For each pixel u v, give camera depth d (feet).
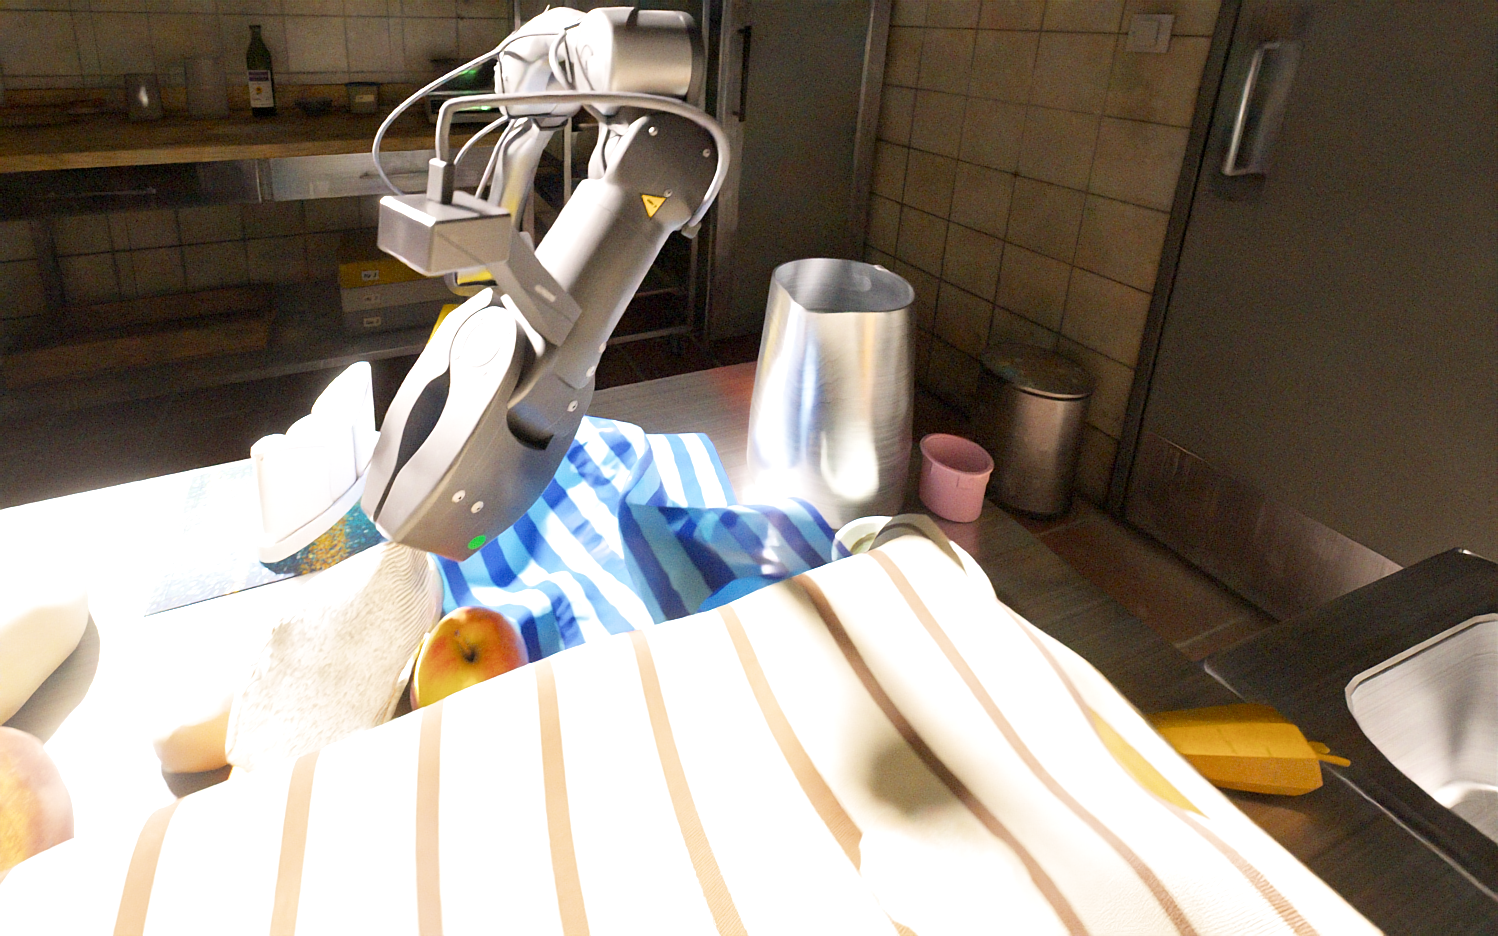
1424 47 3.918
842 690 0.867
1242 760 1.095
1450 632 1.502
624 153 1.280
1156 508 5.385
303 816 0.744
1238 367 4.817
